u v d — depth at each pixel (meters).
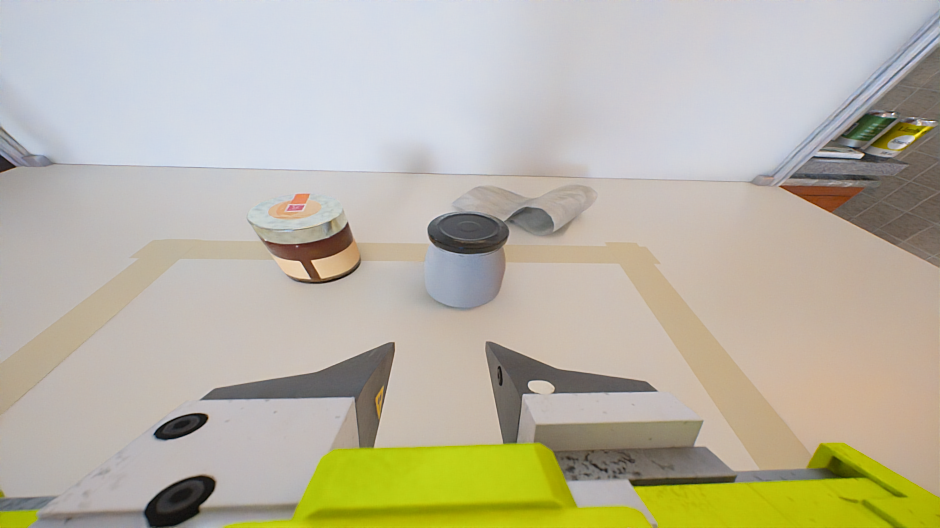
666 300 0.295
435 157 0.490
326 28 0.351
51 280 0.283
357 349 0.238
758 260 0.354
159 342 0.235
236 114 0.428
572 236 0.378
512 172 0.516
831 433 0.202
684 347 0.251
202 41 0.358
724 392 0.221
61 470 0.169
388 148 0.475
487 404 0.208
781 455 0.190
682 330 0.266
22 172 0.455
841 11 0.348
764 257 0.359
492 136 0.463
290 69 0.384
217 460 0.054
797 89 0.417
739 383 0.228
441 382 0.219
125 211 0.381
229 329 0.247
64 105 0.413
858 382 0.233
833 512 0.056
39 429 0.184
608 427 0.067
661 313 0.281
